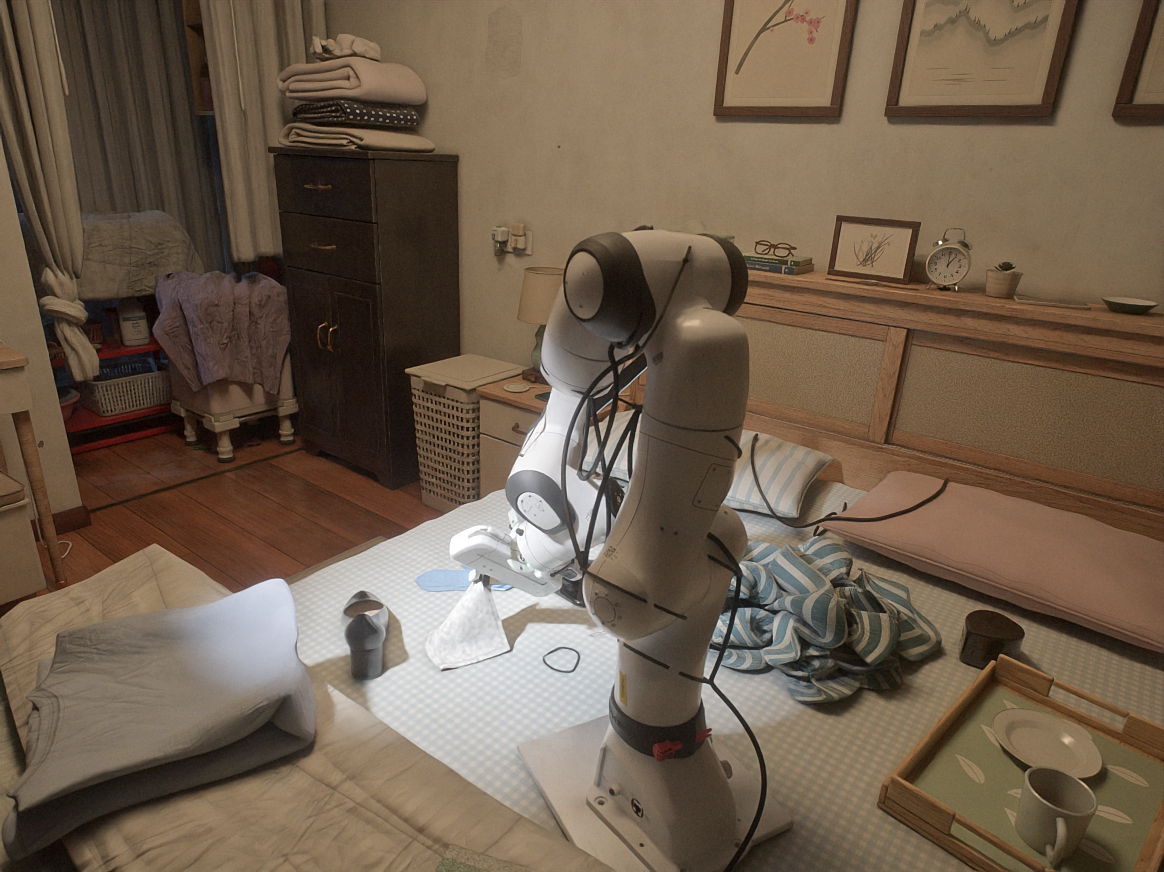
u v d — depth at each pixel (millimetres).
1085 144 1711
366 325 2867
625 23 2333
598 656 1263
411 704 1135
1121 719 1171
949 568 1482
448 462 2795
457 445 2847
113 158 3586
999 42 1751
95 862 748
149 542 2606
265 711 834
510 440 2567
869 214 2038
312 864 732
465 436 2701
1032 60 1722
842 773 1043
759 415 2179
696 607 882
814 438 2090
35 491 2183
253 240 3057
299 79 2782
